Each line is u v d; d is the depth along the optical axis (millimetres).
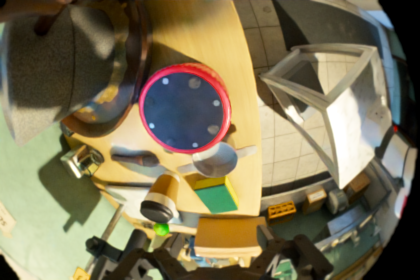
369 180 629
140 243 254
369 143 187
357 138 243
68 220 268
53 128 304
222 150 250
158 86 143
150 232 535
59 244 188
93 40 128
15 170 143
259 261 54
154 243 430
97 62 150
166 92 144
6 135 127
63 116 148
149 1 154
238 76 192
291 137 1076
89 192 393
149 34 156
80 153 297
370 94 167
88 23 112
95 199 408
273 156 1196
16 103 51
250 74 187
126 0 140
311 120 963
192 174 296
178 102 147
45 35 59
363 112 203
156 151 283
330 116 249
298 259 54
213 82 132
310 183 1274
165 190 243
